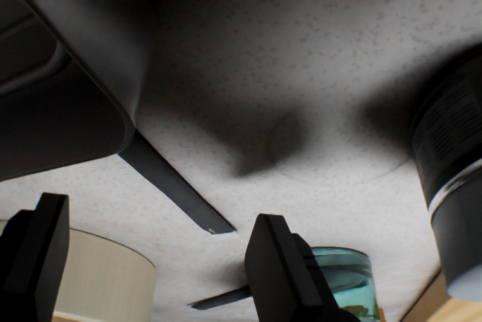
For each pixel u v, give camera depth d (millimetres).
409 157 126
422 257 212
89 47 52
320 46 89
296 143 122
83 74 90
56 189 155
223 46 90
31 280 68
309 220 170
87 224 185
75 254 184
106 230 190
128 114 61
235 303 317
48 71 74
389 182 140
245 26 85
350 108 107
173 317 389
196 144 124
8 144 87
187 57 93
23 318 64
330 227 176
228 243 197
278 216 109
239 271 238
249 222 174
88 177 145
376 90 100
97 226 186
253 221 173
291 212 164
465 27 80
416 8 77
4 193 161
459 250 76
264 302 98
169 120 114
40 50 89
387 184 142
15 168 80
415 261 218
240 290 271
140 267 214
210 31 86
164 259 224
